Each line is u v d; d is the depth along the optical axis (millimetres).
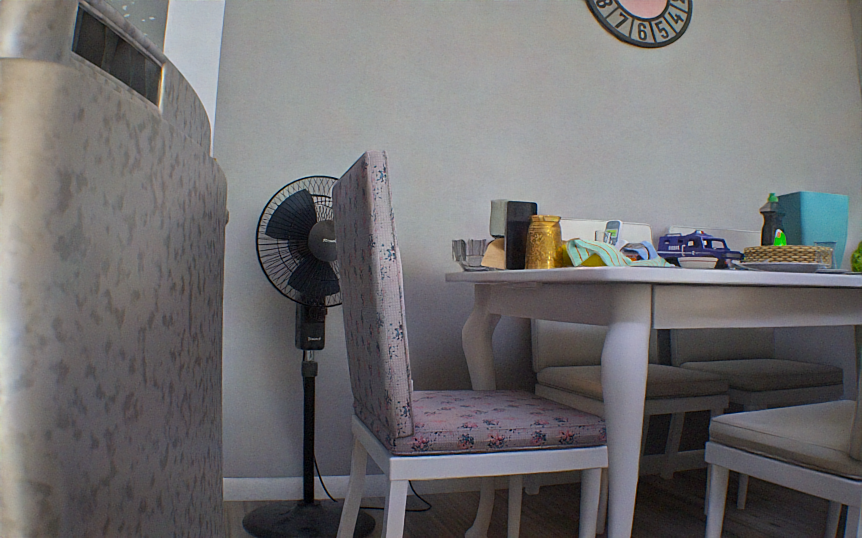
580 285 1430
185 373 752
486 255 1647
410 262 2390
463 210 2444
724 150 2757
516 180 2500
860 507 994
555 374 2229
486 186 2468
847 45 3012
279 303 2270
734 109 2780
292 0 2294
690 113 2714
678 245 2022
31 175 458
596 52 2602
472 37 2466
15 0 462
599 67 2603
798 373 2157
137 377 611
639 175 2639
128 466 585
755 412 1408
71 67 527
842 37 3004
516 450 1358
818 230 2029
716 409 2081
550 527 2024
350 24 2347
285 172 2282
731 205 2760
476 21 2471
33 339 460
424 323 2400
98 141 527
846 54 3006
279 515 1963
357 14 2354
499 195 2481
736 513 2072
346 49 2342
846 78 2996
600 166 2593
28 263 457
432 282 2410
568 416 1400
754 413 1396
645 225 2530
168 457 685
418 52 2411
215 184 897
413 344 2388
